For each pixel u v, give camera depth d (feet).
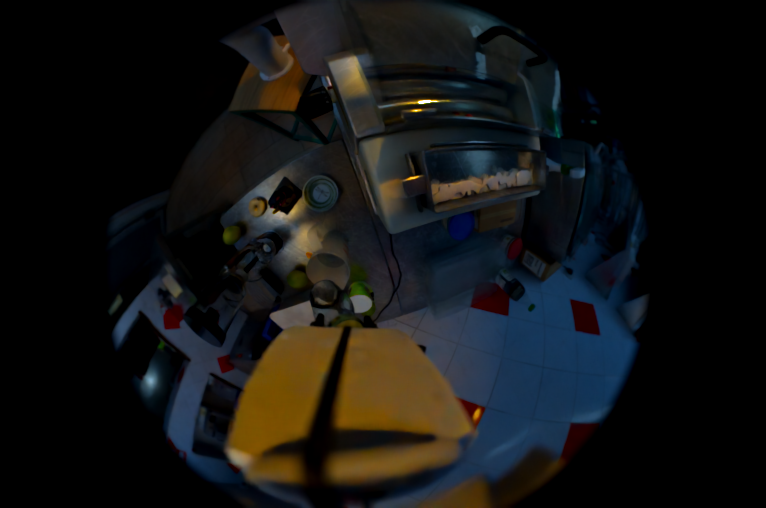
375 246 1.509
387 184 0.619
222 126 1.537
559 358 0.729
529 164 0.534
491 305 1.862
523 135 0.430
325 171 1.046
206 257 2.813
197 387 1.478
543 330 1.135
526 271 1.971
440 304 2.262
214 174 2.279
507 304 1.737
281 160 2.773
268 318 4.742
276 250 1.227
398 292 1.922
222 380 2.596
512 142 0.475
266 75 0.420
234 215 1.051
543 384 0.670
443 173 0.595
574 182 0.508
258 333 4.135
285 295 1.716
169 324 1.453
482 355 1.388
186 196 2.137
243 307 5.309
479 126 0.446
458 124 0.433
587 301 0.815
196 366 1.882
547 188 0.936
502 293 1.918
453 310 2.085
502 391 0.927
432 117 0.340
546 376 0.710
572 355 0.604
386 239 1.481
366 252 1.534
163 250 0.858
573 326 0.823
